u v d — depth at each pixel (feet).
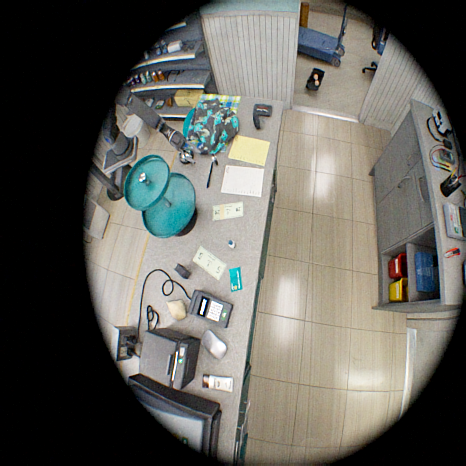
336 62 8.560
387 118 7.028
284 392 4.694
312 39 8.573
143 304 2.411
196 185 2.982
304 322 5.251
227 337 2.323
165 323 2.349
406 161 4.166
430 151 3.435
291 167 6.815
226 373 2.192
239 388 2.143
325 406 4.578
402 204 4.415
